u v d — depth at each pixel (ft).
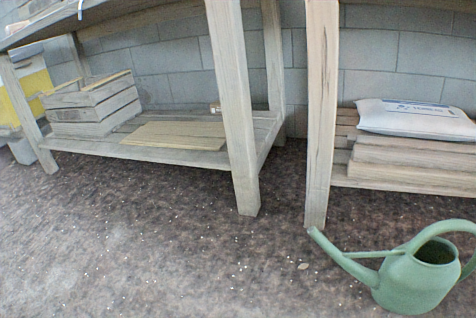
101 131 3.825
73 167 4.646
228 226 2.991
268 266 2.454
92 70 5.310
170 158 3.072
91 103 3.554
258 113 3.971
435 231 1.450
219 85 2.254
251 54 4.063
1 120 4.639
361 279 1.876
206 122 3.814
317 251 2.533
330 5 1.551
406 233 2.519
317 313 1.954
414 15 2.903
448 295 1.800
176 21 4.100
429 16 2.827
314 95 1.965
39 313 1.997
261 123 3.642
